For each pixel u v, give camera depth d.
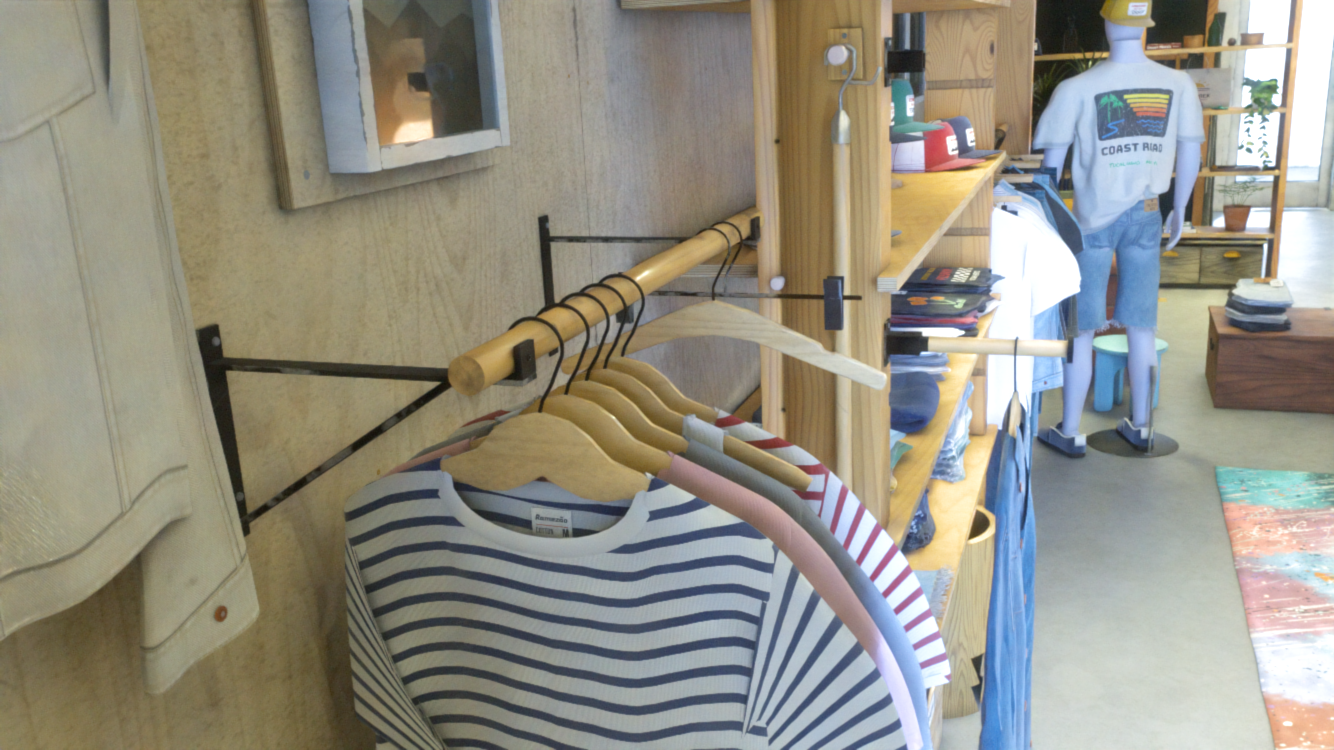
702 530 0.981
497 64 1.384
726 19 2.414
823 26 1.704
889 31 1.742
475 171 1.476
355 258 1.247
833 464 1.877
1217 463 4.966
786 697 1.004
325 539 1.220
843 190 1.704
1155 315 5.014
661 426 1.137
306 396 1.180
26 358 0.764
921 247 1.962
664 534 0.995
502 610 1.079
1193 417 5.555
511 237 1.574
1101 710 3.218
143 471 0.860
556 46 1.677
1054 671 3.422
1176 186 4.950
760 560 0.970
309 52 1.134
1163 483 4.778
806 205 1.781
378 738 1.170
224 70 1.052
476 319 1.495
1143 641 3.566
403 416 0.993
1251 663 3.420
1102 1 9.082
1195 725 3.133
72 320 0.793
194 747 1.056
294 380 1.161
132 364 0.847
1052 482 4.844
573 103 1.738
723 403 2.517
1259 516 4.406
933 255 3.527
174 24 0.994
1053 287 3.576
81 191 0.798
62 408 0.791
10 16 0.750
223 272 1.061
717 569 0.986
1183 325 7.243
